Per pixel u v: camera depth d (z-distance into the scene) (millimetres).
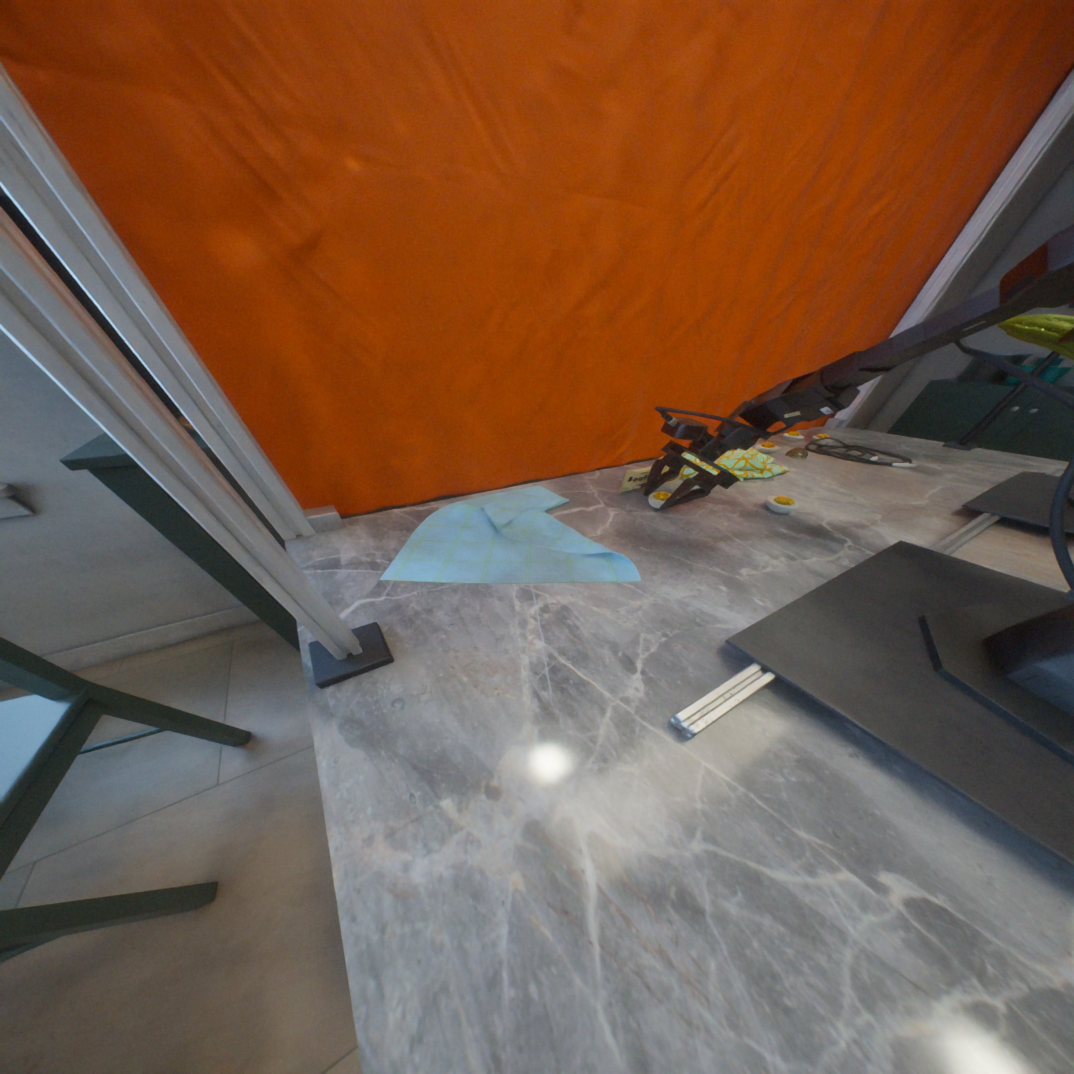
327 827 202
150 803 783
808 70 446
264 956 593
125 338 293
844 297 774
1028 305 249
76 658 1063
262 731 928
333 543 477
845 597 354
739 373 789
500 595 385
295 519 469
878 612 335
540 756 237
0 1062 504
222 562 691
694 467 525
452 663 304
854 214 634
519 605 371
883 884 183
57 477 780
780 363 822
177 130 265
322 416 441
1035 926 171
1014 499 584
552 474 704
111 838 728
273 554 201
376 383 444
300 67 275
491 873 185
